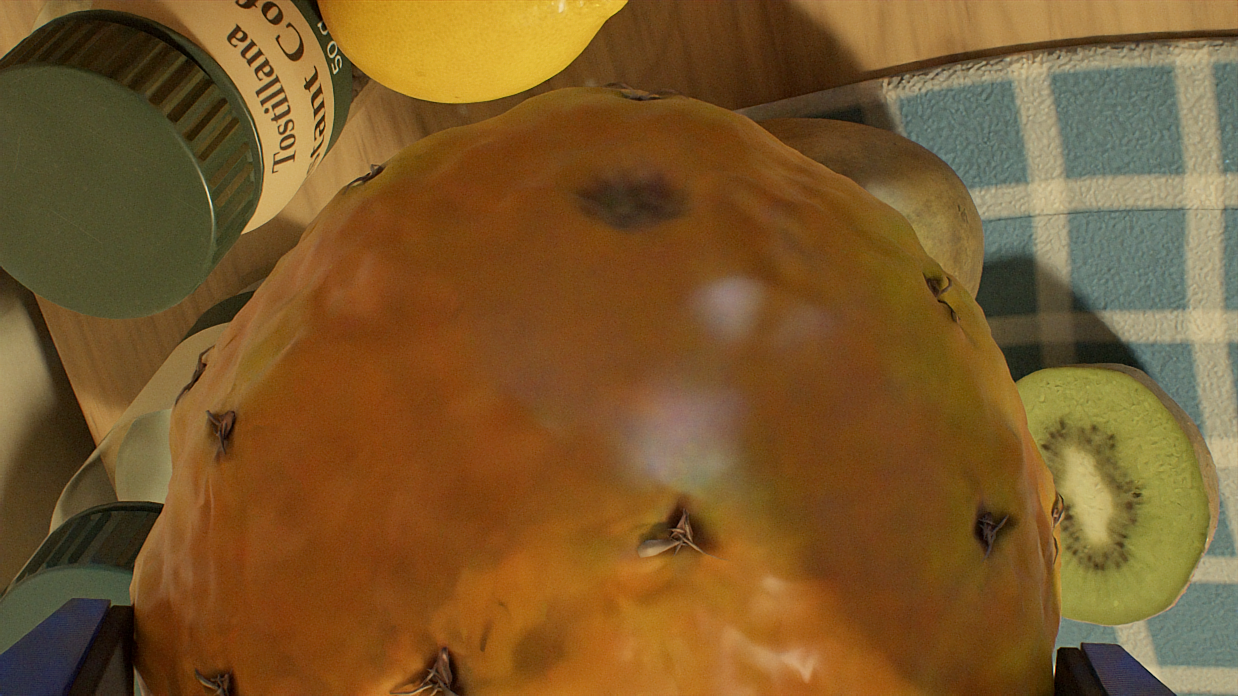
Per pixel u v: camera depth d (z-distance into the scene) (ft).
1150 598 1.718
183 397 0.661
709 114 0.635
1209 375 1.785
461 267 0.583
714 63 1.766
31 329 2.189
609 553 0.548
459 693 0.556
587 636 0.550
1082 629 1.945
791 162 0.637
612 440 0.554
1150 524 1.709
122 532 1.675
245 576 0.589
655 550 0.547
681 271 0.579
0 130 1.566
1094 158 1.712
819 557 0.562
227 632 0.593
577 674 0.550
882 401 0.586
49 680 0.601
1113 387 1.709
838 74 1.742
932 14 1.695
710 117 0.633
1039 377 1.738
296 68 1.641
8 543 2.140
